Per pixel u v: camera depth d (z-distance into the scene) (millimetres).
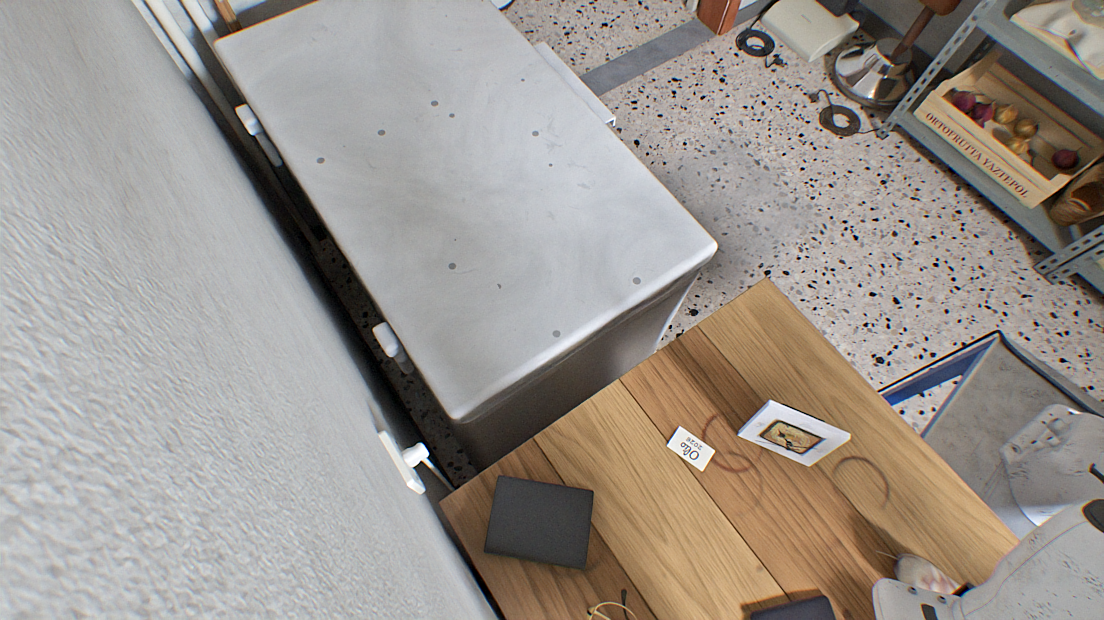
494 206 950
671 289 970
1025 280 1918
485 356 839
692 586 693
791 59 2317
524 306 875
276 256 758
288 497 222
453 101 1043
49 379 122
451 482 1520
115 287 184
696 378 804
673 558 705
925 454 771
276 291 549
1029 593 395
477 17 1137
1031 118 2006
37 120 209
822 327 1819
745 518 728
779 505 736
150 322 195
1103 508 389
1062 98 1957
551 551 684
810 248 1942
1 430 100
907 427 785
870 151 2129
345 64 1072
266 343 358
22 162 174
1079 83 1580
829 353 827
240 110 1049
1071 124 1920
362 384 841
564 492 712
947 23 2129
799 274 1898
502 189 965
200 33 1183
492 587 685
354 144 994
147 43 837
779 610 678
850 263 1923
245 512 176
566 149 1006
